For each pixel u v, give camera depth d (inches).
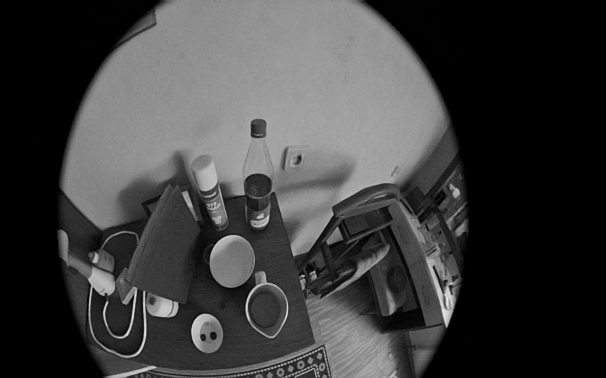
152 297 9.48
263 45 7.73
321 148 17.40
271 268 15.28
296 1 4.89
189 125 11.45
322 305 43.64
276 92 11.19
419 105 11.30
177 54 6.44
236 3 4.74
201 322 11.56
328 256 18.96
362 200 13.33
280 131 14.58
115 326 9.28
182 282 12.08
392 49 6.41
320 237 20.10
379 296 31.00
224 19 5.54
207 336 11.06
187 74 7.98
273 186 21.11
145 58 5.41
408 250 26.97
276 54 8.45
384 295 29.29
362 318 39.83
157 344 9.85
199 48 6.75
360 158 20.05
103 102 5.56
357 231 15.97
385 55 7.27
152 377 25.44
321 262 51.85
